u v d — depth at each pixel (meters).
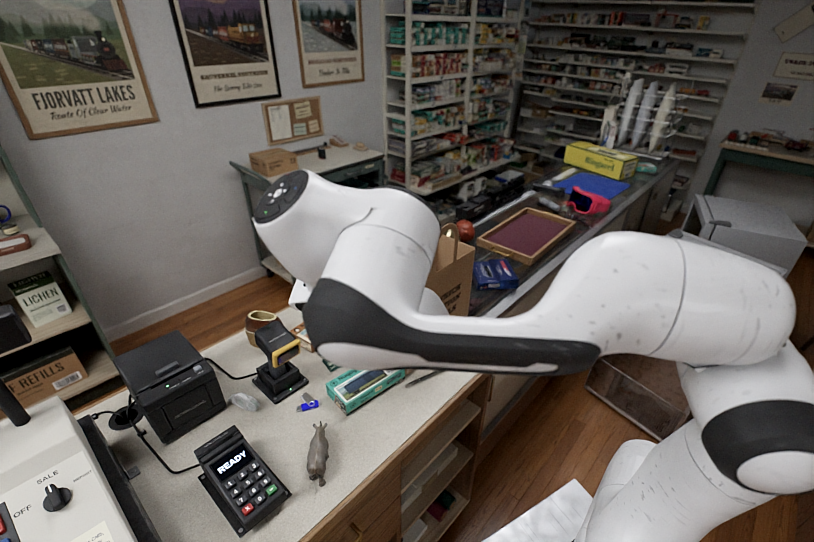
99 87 1.976
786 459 0.318
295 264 0.406
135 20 1.987
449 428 1.230
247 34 2.390
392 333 0.322
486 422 1.653
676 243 0.347
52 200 2.007
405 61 3.071
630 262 0.334
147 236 2.401
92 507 0.596
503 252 1.529
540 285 1.507
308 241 0.386
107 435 0.879
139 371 0.858
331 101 2.997
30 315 1.803
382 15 3.010
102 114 2.024
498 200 1.930
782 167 3.322
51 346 1.951
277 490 0.748
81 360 2.153
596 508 0.605
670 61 3.950
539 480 1.791
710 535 1.604
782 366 0.355
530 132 4.897
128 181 2.223
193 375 0.860
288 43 2.598
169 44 2.129
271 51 2.529
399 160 3.776
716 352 0.334
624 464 0.641
